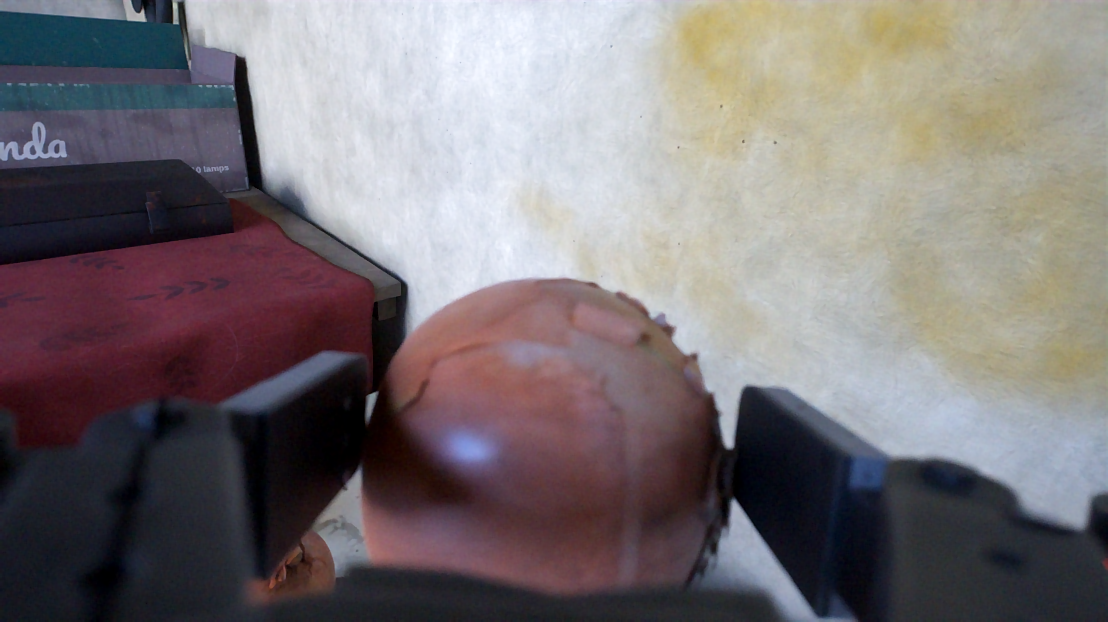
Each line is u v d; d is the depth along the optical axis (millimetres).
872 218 359
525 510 78
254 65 1039
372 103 768
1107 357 295
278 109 1009
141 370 606
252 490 69
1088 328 298
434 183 708
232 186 1115
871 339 377
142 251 815
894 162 342
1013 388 328
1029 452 330
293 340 710
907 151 336
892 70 331
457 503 79
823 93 361
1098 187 282
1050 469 325
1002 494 59
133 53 1116
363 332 792
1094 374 300
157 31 1134
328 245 913
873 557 64
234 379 680
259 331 680
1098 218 284
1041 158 294
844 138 359
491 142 609
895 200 347
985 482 62
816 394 415
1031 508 336
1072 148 285
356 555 440
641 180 480
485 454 80
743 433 103
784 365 427
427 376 90
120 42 1097
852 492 69
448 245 720
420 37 654
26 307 645
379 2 696
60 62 1043
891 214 350
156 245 839
